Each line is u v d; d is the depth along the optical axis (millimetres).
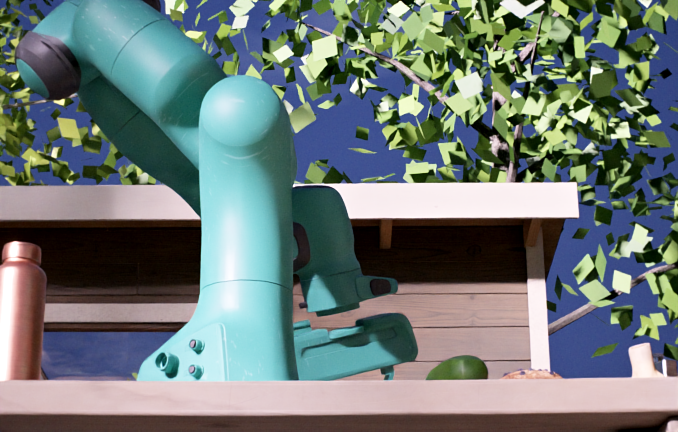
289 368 1637
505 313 5692
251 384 1521
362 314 5693
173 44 1773
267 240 1675
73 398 1516
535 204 5505
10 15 8843
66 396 1517
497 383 1520
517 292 5724
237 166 1669
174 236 5818
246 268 1657
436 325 5675
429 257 5780
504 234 5814
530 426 1566
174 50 1768
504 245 5797
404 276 5751
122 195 5527
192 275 5756
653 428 1586
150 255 5788
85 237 5818
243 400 1515
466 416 1517
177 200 5518
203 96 1787
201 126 1678
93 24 1796
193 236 5817
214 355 1612
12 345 1840
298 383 1522
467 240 5806
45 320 5673
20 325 1853
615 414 1517
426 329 5669
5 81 8495
